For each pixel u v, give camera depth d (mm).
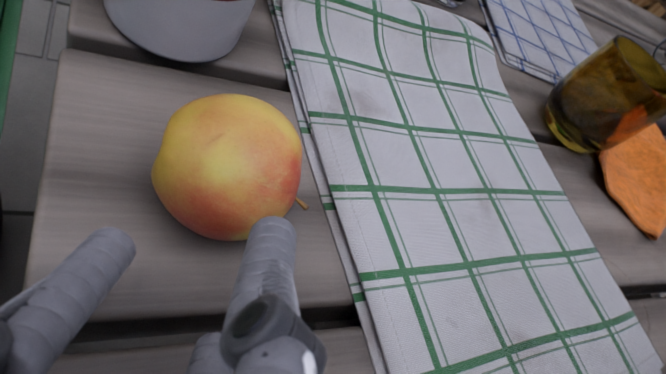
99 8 233
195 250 190
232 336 80
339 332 203
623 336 290
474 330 232
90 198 180
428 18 365
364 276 216
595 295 299
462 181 297
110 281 115
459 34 379
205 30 223
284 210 173
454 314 231
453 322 228
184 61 238
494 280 261
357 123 272
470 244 268
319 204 235
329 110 266
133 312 167
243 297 93
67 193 177
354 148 259
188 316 178
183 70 254
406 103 313
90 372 150
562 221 330
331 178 239
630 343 290
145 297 171
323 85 275
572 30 581
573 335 267
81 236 171
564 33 559
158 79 227
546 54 486
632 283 344
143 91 219
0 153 865
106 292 114
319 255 219
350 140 261
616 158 439
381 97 301
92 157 189
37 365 87
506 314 250
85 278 107
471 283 251
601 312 292
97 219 177
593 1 735
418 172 279
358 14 324
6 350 83
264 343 75
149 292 172
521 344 243
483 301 248
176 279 180
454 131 323
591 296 296
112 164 192
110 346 788
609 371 265
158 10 209
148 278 175
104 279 112
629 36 729
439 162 295
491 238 280
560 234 319
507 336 241
